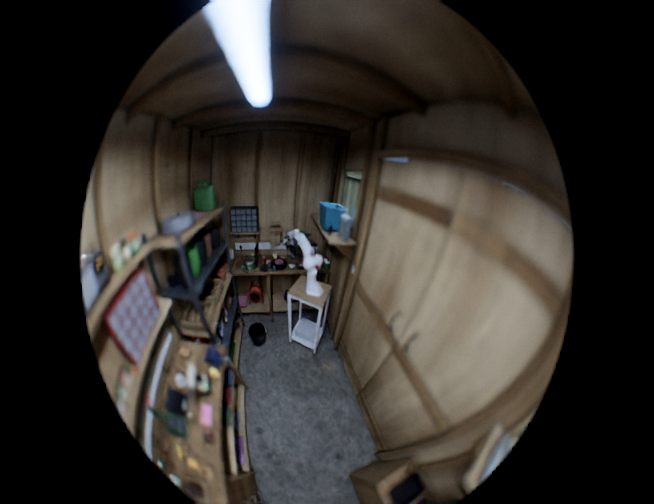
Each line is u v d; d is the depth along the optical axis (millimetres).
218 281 1391
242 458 530
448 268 591
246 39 100
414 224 814
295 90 687
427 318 703
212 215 1045
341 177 1800
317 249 2319
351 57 356
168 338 621
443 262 621
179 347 708
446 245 602
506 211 267
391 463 528
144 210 438
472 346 401
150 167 404
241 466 468
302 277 1919
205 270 1000
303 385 1533
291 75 513
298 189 1978
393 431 753
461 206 497
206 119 769
